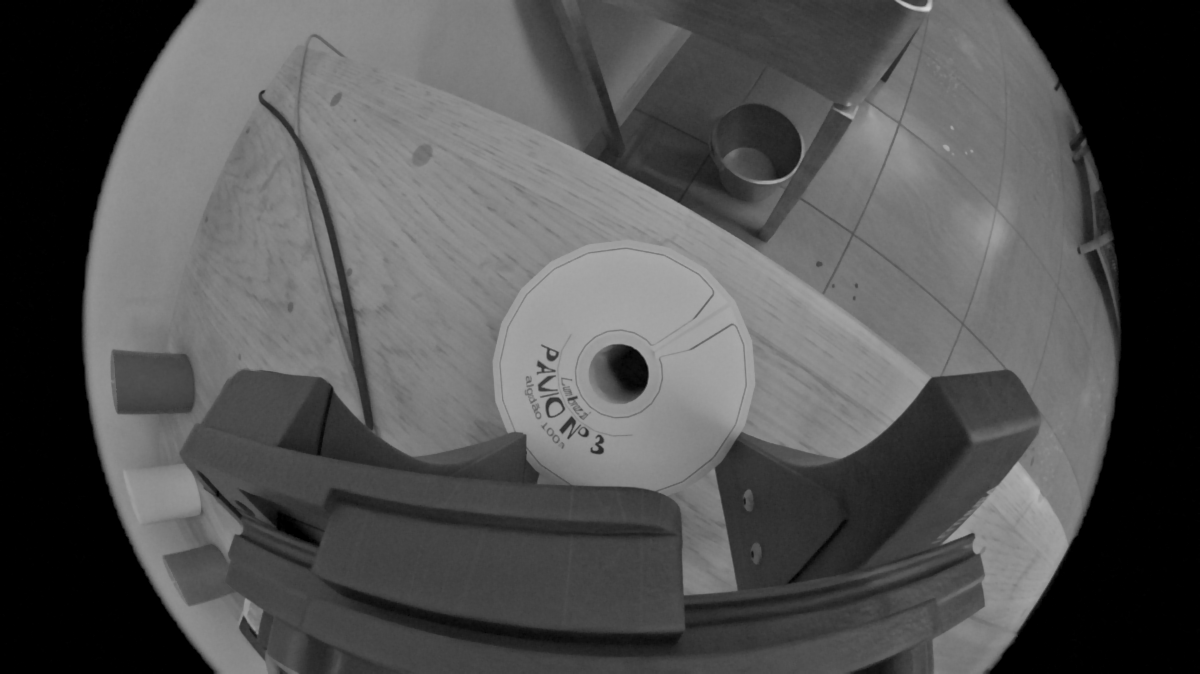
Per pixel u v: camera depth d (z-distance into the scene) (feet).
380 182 0.756
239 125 0.958
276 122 0.867
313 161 0.808
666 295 0.409
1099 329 2.321
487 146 0.714
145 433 0.940
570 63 2.526
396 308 0.725
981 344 2.968
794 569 0.232
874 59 1.028
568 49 2.400
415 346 0.712
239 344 0.825
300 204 0.804
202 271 0.899
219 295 0.862
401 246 0.732
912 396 0.555
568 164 0.682
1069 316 2.606
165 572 0.640
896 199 3.235
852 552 0.171
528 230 0.687
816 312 0.596
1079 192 2.466
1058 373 2.632
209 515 0.857
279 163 0.840
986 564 0.475
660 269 0.412
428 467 0.227
